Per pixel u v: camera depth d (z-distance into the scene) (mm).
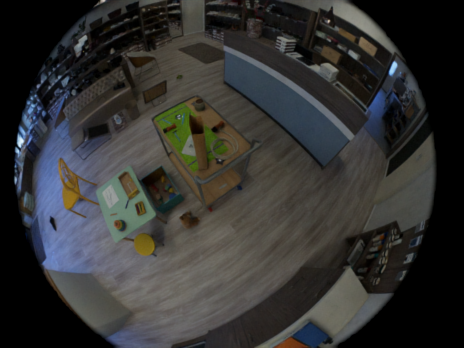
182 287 1390
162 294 1320
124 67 2272
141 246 1335
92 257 1379
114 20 2154
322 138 1794
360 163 2169
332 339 382
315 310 599
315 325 503
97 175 1917
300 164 2102
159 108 2490
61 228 1445
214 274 1485
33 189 1599
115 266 1395
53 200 1624
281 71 1658
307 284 1016
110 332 610
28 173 1544
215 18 3660
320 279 932
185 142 1220
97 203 1631
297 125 2042
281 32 2394
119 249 1508
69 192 1313
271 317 851
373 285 598
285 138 2283
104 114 2224
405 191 1071
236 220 1764
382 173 2105
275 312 899
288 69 1558
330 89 1284
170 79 2889
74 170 1925
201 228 1711
